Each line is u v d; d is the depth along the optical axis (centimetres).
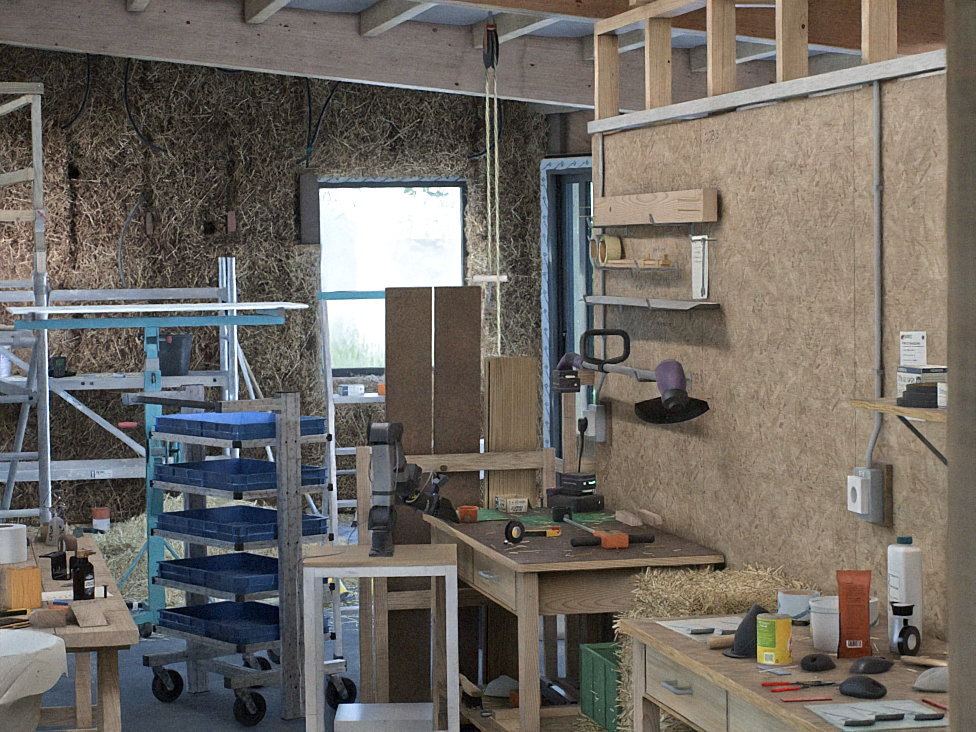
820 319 591.6
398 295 784.8
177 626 846.9
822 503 593.4
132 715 836.7
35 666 513.9
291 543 817.0
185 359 1347.3
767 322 630.1
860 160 563.0
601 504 778.7
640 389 748.4
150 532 945.8
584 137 1424.8
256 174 1413.5
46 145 1379.5
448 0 829.2
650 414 677.9
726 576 606.1
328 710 841.0
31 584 600.0
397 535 796.5
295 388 1422.1
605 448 790.5
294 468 816.8
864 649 496.9
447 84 1185.9
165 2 1149.9
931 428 526.0
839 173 576.5
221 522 872.6
